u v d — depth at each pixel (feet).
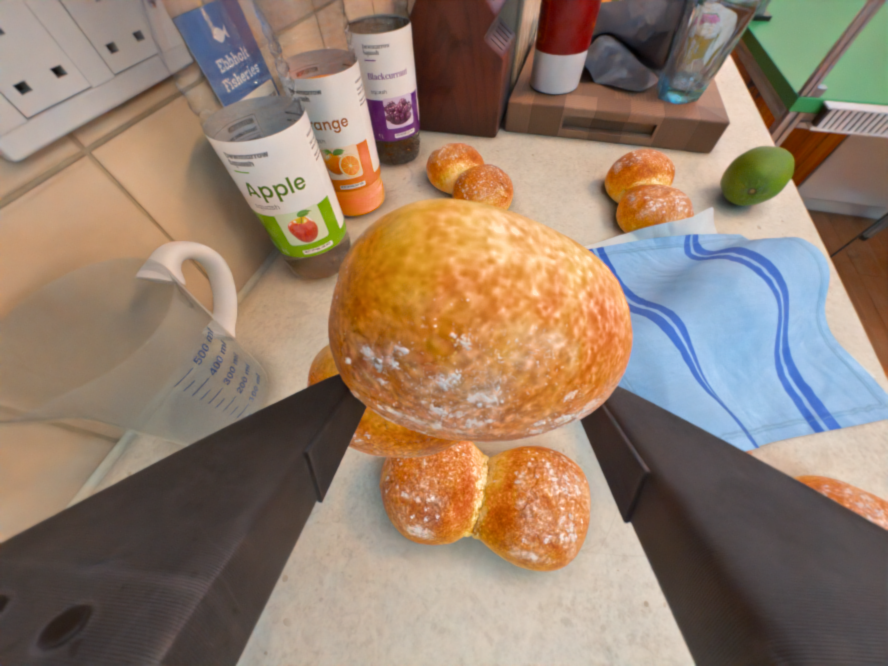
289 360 0.951
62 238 0.634
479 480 0.656
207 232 0.927
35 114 0.547
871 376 0.849
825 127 2.169
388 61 1.149
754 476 0.188
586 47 1.400
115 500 0.175
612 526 0.696
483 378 0.166
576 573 0.654
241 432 0.231
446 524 0.605
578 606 0.626
